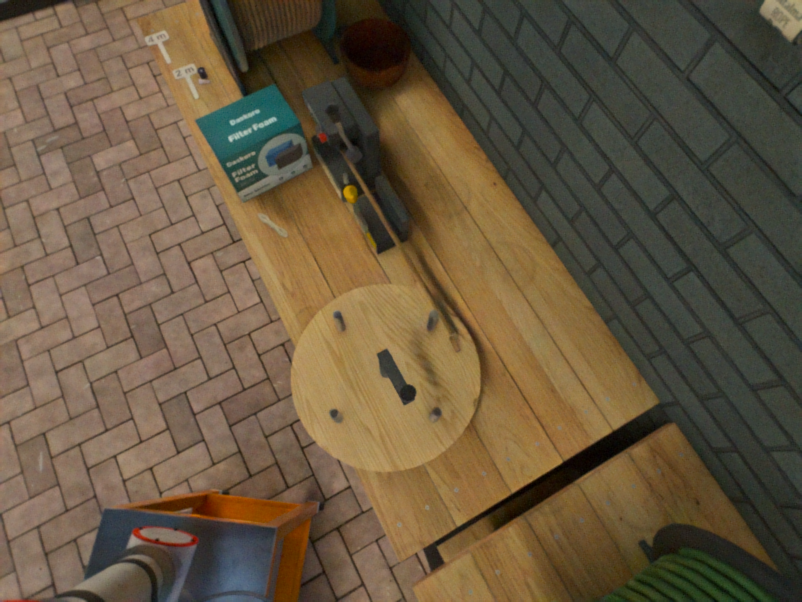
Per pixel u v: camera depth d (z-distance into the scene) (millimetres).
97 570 938
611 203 832
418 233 1078
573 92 790
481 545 873
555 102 842
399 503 892
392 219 1026
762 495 828
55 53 2227
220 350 1790
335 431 882
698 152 630
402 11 1213
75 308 1826
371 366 924
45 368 1748
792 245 573
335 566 1565
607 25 667
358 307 963
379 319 956
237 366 1771
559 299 1036
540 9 770
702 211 667
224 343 1801
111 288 1856
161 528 861
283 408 1726
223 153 946
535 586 853
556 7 737
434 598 842
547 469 920
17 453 1653
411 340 944
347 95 950
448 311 966
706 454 919
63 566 1541
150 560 726
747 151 569
